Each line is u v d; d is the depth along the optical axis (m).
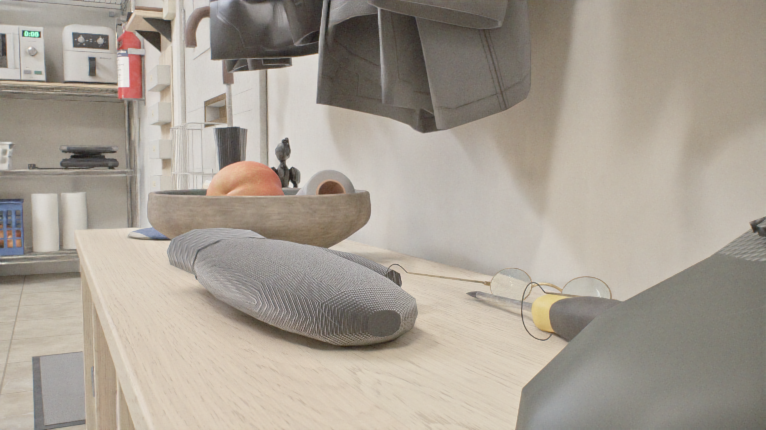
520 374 0.376
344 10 0.612
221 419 0.309
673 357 0.153
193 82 2.236
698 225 0.509
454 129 0.810
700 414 0.141
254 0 0.925
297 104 1.315
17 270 3.674
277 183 0.747
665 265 0.538
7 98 3.581
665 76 0.532
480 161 0.764
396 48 0.613
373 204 1.021
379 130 0.994
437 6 0.532
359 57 0.679
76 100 3.716
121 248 0.944
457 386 0.356
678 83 0.521
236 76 1.729
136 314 0.527
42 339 2.321
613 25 0.578
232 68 1.124
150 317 0.516
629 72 0.564
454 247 0.819
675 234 0.528
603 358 0.162
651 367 0.154
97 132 3.798
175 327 0.485
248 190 0.714
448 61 0.586
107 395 0.887
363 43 0.678
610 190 0.588
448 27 0.583
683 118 0.518
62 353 2.141
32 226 3.458
